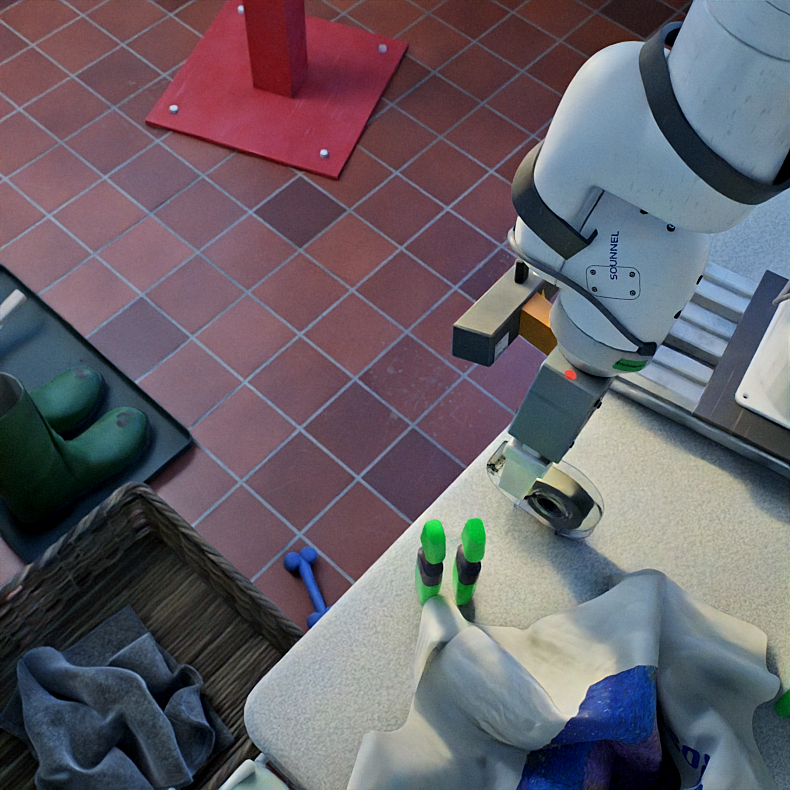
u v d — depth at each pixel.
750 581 0.789
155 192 2.132
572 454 0.842
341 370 1.917
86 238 2.061
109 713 1.468
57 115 2.238
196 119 2.229
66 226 2.076
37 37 2.367
